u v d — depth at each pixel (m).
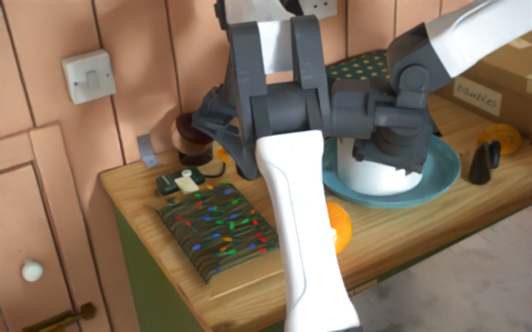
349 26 1.380
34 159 1.166
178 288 0.979
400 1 1.419
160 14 1.166
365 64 1.360
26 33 1.068
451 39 0.790
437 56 0.800
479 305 0.863
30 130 1.131
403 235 1.036
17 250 1.211
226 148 0.982
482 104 1.309
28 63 1.090
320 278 0.642
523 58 1.261
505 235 0.974
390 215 1.080
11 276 1.228
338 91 0.852
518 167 1.171
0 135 1.119
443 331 0.830
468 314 0.851
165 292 1.120
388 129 0.864
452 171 1.148
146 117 1.240
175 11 1.177
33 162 1.167
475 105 1.326
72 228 1.247
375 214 1.084
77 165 1.213
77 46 1.118
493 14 0.778
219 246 1.011
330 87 1.338
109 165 1.245
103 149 1.225
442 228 1.045
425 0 1.452
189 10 1.189
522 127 1.246
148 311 1.301
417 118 0.855
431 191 1.117
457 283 0.898
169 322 1.166
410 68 0.802
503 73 1.235
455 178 1.102
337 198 1.127
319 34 0.694
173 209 1.097
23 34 1.067
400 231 1.045
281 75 1.350
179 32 1.198
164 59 1.207
